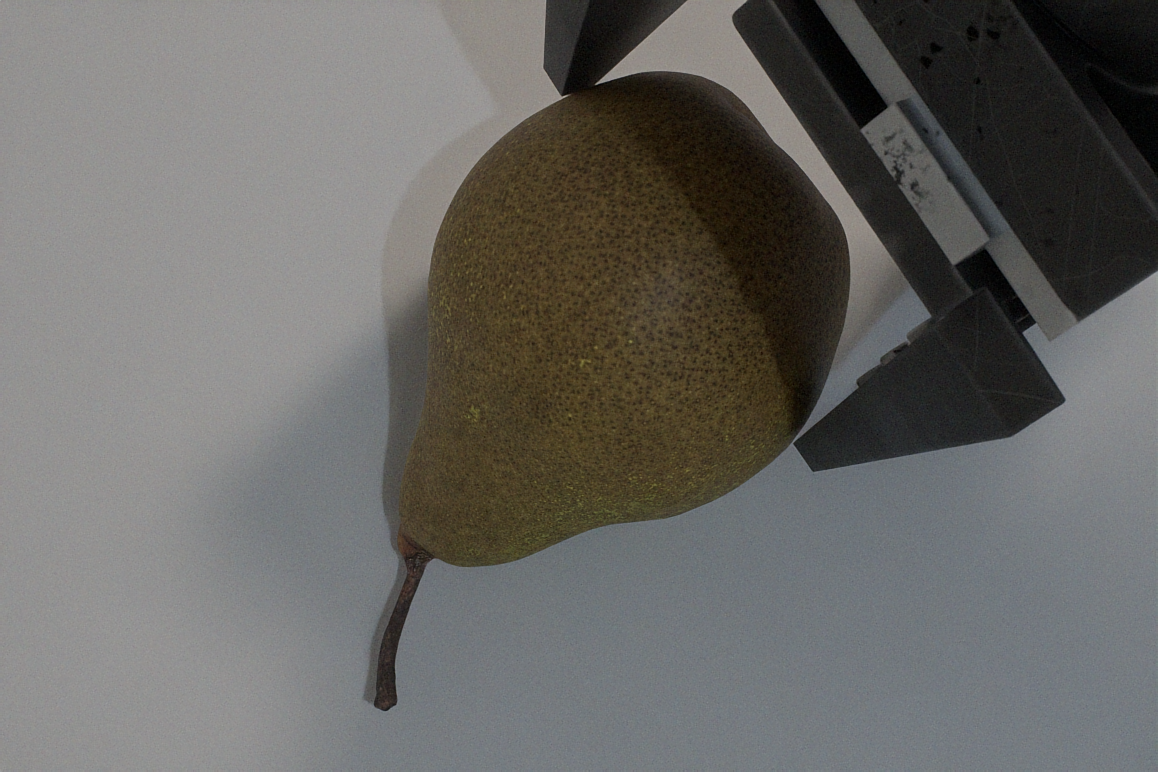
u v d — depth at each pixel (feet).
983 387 0.956
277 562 1.403
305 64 1.472
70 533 1.412
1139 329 1.415
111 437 1.424
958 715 1.368
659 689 1.378
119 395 1.429
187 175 1.459
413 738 1.377
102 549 1.409
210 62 1.475
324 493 1.411
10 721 1.388
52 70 1.477
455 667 1.385
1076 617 1.378
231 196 1.455
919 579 1.386
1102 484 1.395
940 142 0.937
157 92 1.472
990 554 1.388
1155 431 1.401
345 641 1.391
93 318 1.441
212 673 1.390
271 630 1.394
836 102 0.943
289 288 1.440
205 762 1.379
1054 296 0.927
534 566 1.397
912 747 1.365
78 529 1.412
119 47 1.479
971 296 0.936
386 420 1.420
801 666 1.378
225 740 1.381
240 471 1.416
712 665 1.380
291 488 1.413
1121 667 1.371
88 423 1.426
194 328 1.437
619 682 1.380
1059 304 0.926
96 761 1.381
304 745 1.379
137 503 1.414
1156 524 1.388
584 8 1.156
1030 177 0.917
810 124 0.953
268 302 1.439
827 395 1.413
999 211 0.931
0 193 1.461
